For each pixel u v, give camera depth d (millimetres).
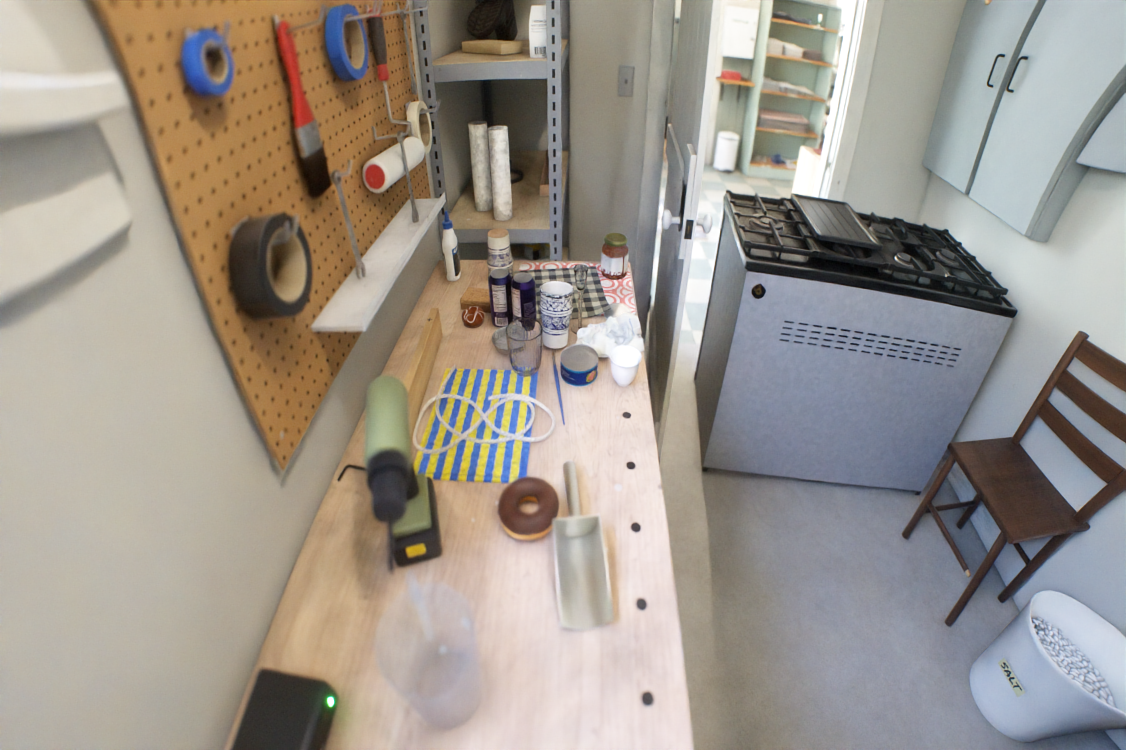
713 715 1302
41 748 290
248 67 491
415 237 901
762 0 4242
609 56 1858
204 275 459
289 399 642
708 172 5127
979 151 1547
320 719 487
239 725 462
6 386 269
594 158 2111
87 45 309
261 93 525
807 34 4424
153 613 399
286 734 462
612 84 1923
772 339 1574
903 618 1468
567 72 1884
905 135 1916
